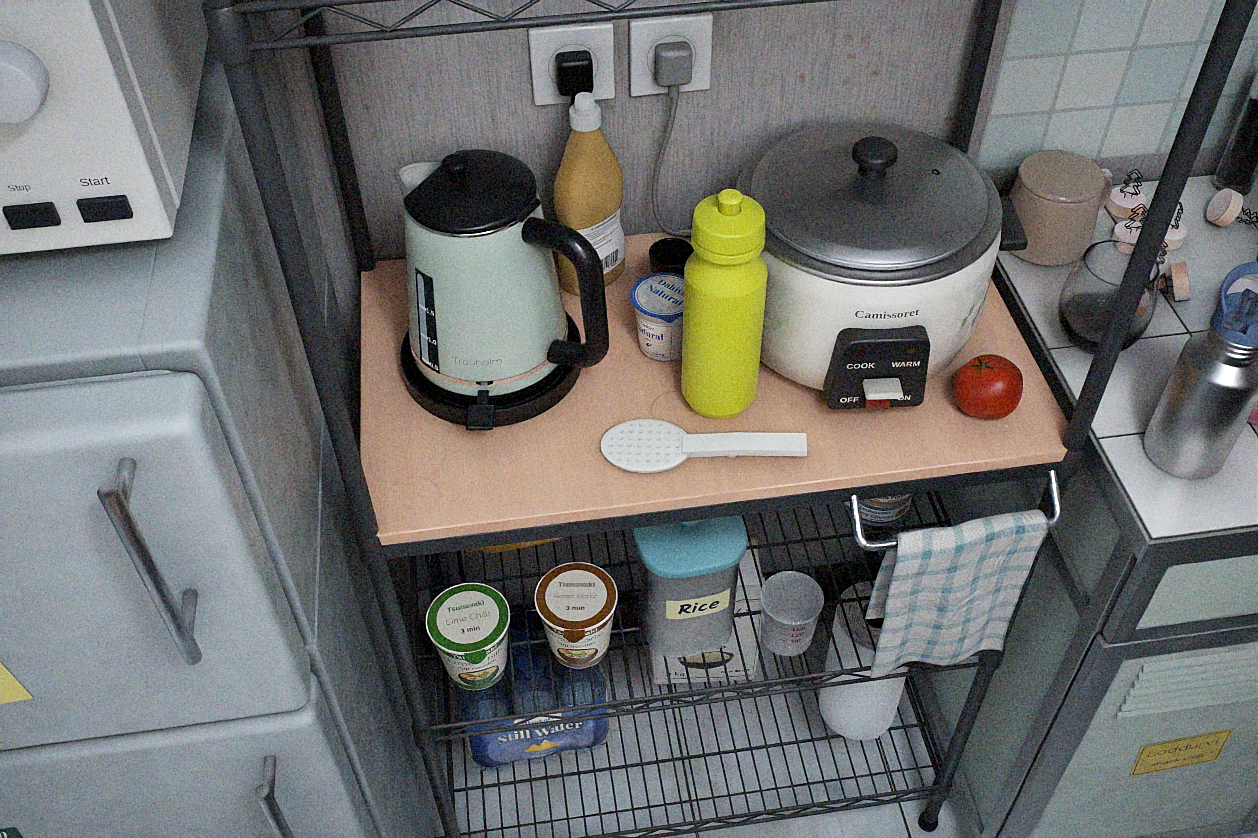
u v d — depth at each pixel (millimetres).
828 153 1153
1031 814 1493
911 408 1190
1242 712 1382
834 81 1295
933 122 1352
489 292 1086
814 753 1836
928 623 1244
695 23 1211
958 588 1197
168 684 888
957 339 1157
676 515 1136
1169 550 1087
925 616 1236
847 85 1301
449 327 1114
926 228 1088
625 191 1360
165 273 786
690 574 1275
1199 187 1422
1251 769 1506
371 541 1092
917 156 1149
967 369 1160
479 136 1281
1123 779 1471
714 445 1142
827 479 1131
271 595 852
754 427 1176
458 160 1066
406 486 1132
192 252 800
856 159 1110
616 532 1811
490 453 1158
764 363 1211
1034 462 1156
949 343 1151
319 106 1228
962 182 1134
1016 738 1484
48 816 1001
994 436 1164
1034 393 1201
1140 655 1235
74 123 716
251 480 839
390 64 1206
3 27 668
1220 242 1354
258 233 957
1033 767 1426
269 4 720
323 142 1259
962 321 1140
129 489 700
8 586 782
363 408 1200
